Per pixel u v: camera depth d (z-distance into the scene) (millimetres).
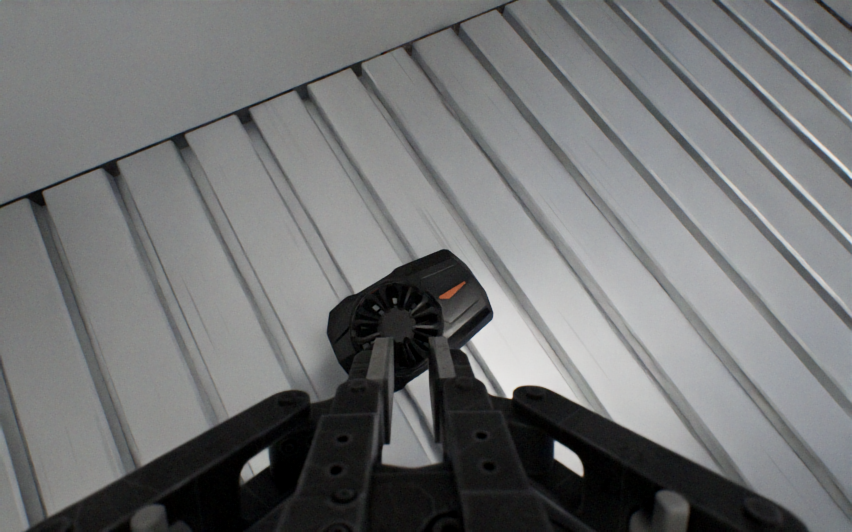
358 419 86
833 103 313
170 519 73
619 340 236
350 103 280
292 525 56
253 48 239
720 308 248
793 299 253
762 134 296
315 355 221
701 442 232
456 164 269
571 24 329
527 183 268
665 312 244
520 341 232
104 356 213
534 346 231
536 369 227
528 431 100
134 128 241
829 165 298
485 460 72
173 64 221
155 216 242
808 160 291
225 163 257
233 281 232
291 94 279
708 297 249
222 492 82
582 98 300
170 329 222
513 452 74
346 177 260
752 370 236
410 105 283
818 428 227
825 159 298
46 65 190
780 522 63
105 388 217
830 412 231
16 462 198
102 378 219
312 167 261
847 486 218
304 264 238
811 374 238
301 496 64
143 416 205
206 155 258
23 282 223
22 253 229
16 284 223
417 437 212
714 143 290
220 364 216
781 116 309
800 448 228
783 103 308
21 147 215
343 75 287
